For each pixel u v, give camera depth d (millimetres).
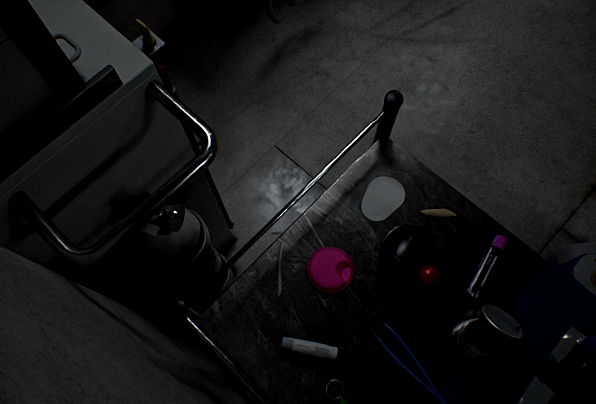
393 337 722
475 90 1815
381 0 1960
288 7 1767
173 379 680
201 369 998
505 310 732
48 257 814
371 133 1764
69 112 630
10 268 469
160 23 1941
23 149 614
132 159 803
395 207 787
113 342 568
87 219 824
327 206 792
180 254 915
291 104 1810
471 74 1838
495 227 775
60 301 523
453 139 1749
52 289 537
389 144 827
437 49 1878
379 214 784
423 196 795
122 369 505
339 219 784
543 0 1948
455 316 731
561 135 1747
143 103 727
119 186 828
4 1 487
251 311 738
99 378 420
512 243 766
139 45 710
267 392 700
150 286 1239
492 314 693
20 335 352
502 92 1810
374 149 825
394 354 714
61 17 711
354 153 1738
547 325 723
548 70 1838
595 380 527
